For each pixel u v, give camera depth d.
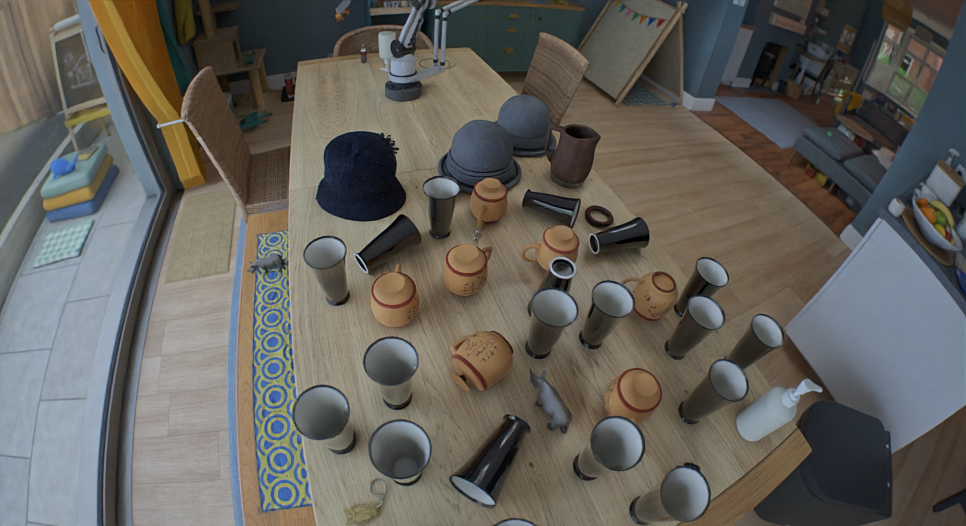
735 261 2.064
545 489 0.566
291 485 0.744
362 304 0.825
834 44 5.493
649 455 0.609
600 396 0.701
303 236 0.959
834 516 0.715
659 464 0.595
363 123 1.406
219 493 1.007
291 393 0.919
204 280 1.679
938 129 1.389
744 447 0.605
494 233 1.023
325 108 1.485
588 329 0.748
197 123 1.118
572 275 0.734
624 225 0.979
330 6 2.995
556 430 0.648
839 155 2.663
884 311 1.050
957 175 1.206
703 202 2.483
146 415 1.144
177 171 2.088
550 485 0.572
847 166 2.585
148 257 1.680
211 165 2.375
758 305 1.815
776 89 5.112
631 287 0.915
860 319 1.168
